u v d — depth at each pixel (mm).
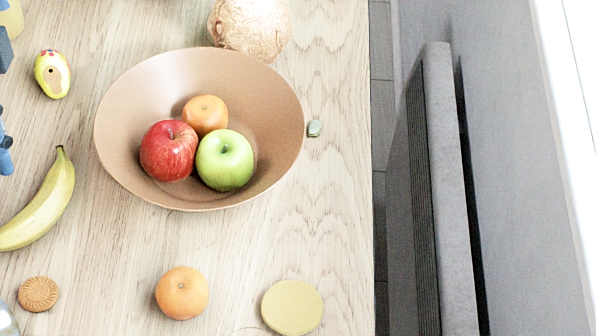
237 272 1033
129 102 1121
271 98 1138
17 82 1196
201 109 1121
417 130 1407
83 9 1292
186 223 1071
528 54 1065
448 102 1380
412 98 1471
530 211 1015
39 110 1167
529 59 1059
